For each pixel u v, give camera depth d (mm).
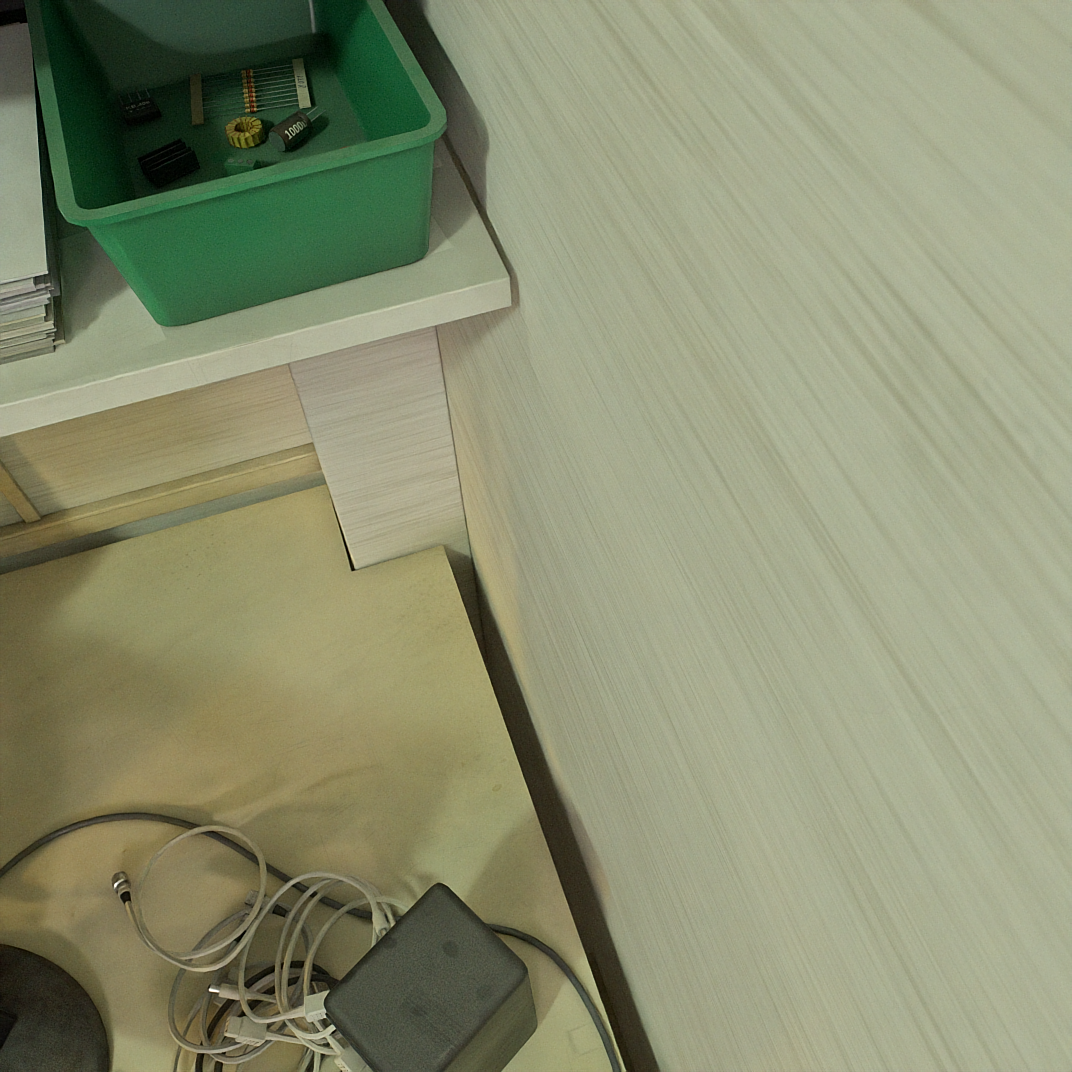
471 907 852
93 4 535
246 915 839
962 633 194
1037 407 155
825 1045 357
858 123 179
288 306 466
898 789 240
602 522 458
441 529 1052
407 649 997
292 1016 733
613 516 435
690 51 235
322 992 740
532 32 348
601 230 337
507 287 477
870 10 166
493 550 899
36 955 834
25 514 1040
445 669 983
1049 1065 209
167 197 396
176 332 459
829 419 221
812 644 265
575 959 826
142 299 441
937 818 225
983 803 204
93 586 1052
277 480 1110
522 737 1150
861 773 259
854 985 310
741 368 258
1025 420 158
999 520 172
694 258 267
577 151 338
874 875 270
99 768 935
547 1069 780
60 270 486
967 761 206
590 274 364
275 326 459
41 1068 777
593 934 1017
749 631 310
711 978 515
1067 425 149
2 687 987
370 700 966
